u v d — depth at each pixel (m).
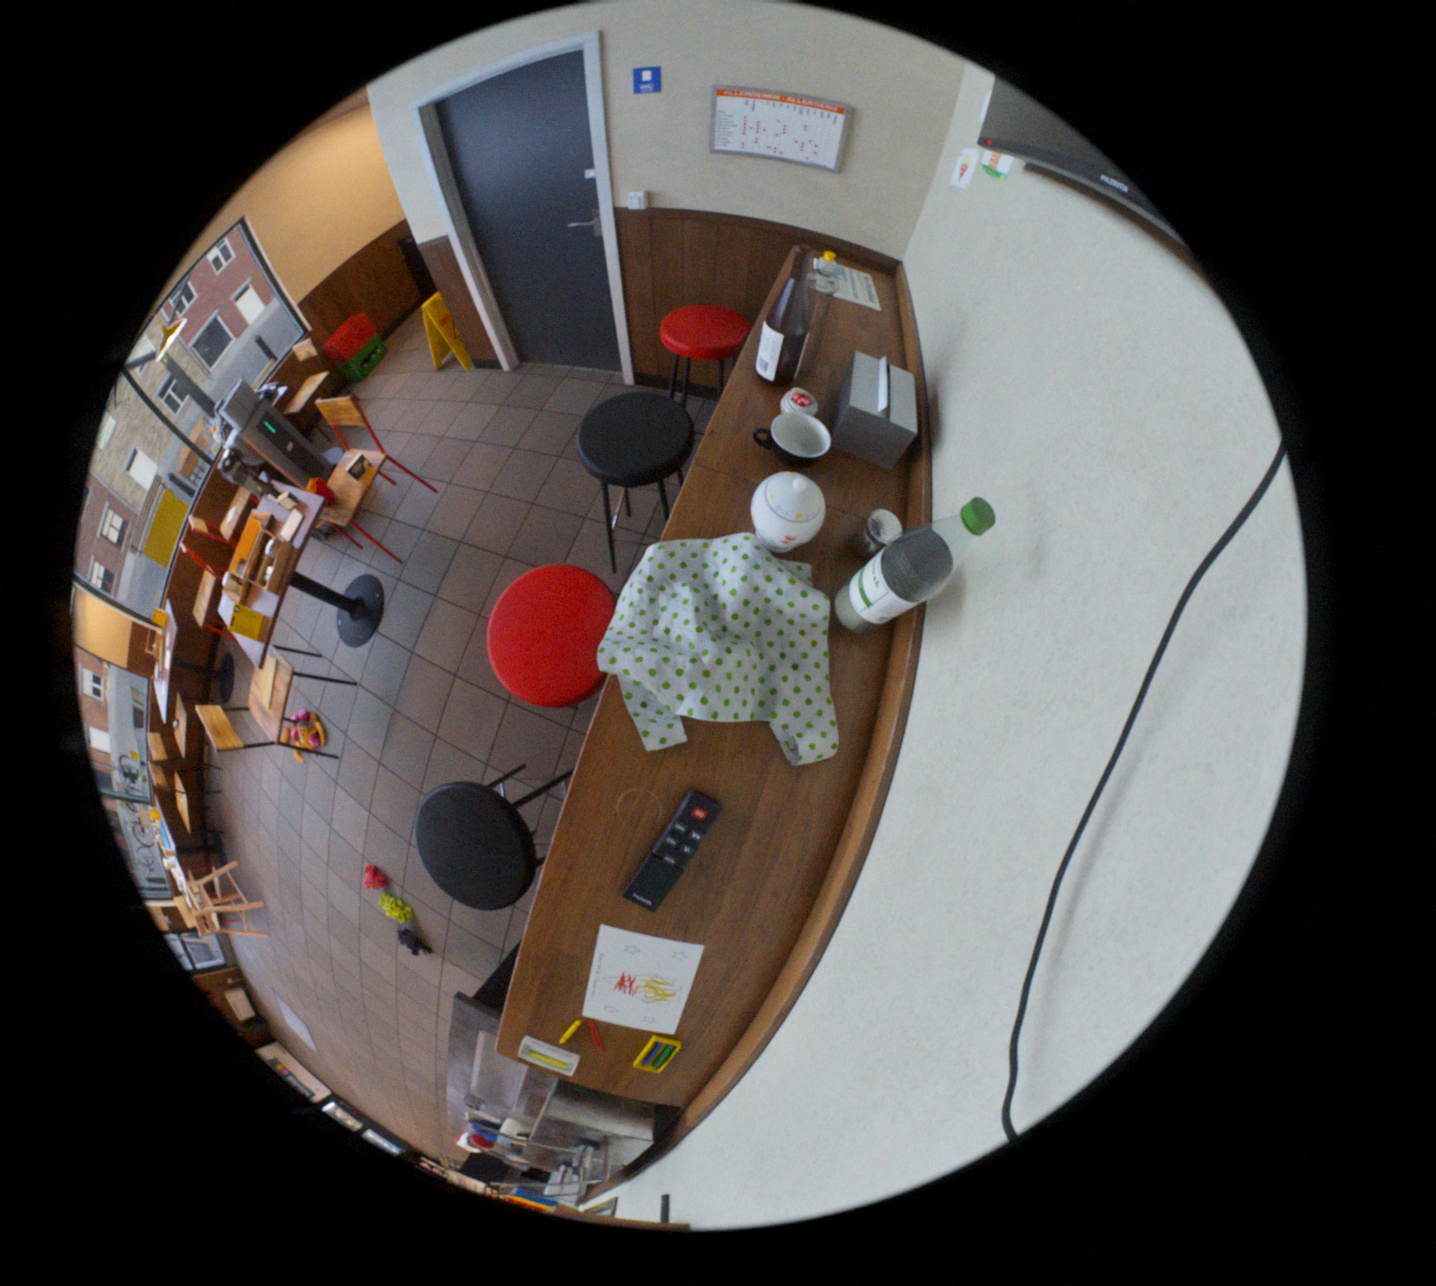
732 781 0.481
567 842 0.452
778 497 0.467
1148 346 0.080
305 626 1.578
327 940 0.996
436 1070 0.732
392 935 1.117
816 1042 0.235
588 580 0.851
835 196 0.709
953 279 0.474
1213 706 0.052
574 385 2.013
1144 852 0.068
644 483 0.967
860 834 0.409
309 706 1.449
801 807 0.470
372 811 1.327
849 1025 0.218
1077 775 0.157
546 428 1.915
